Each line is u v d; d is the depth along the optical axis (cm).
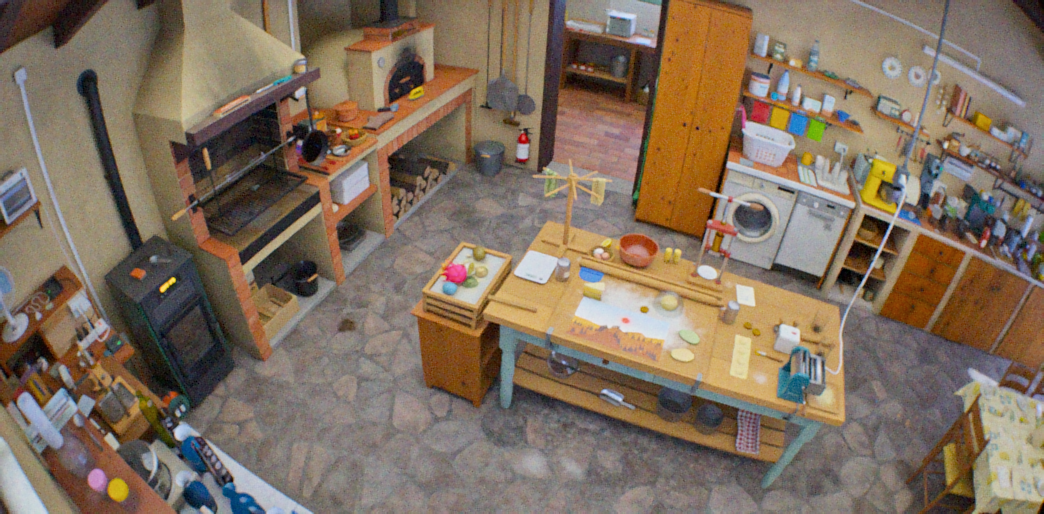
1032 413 184.2
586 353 235.8
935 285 328.9
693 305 255.8
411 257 408.2
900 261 338.3
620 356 228.4
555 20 431.0
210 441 261.4
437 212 458.8
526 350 312.7
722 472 266.2
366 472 260.9
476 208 466.2
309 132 321.6
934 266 322.0
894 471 251.6
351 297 369.4
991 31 247.0
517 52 458.7
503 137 516.6
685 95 375.7
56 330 185.4
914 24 288.2
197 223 264.5
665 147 407.0
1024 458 160.8
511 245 425.8
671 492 257.5
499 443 282.3
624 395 287.8
